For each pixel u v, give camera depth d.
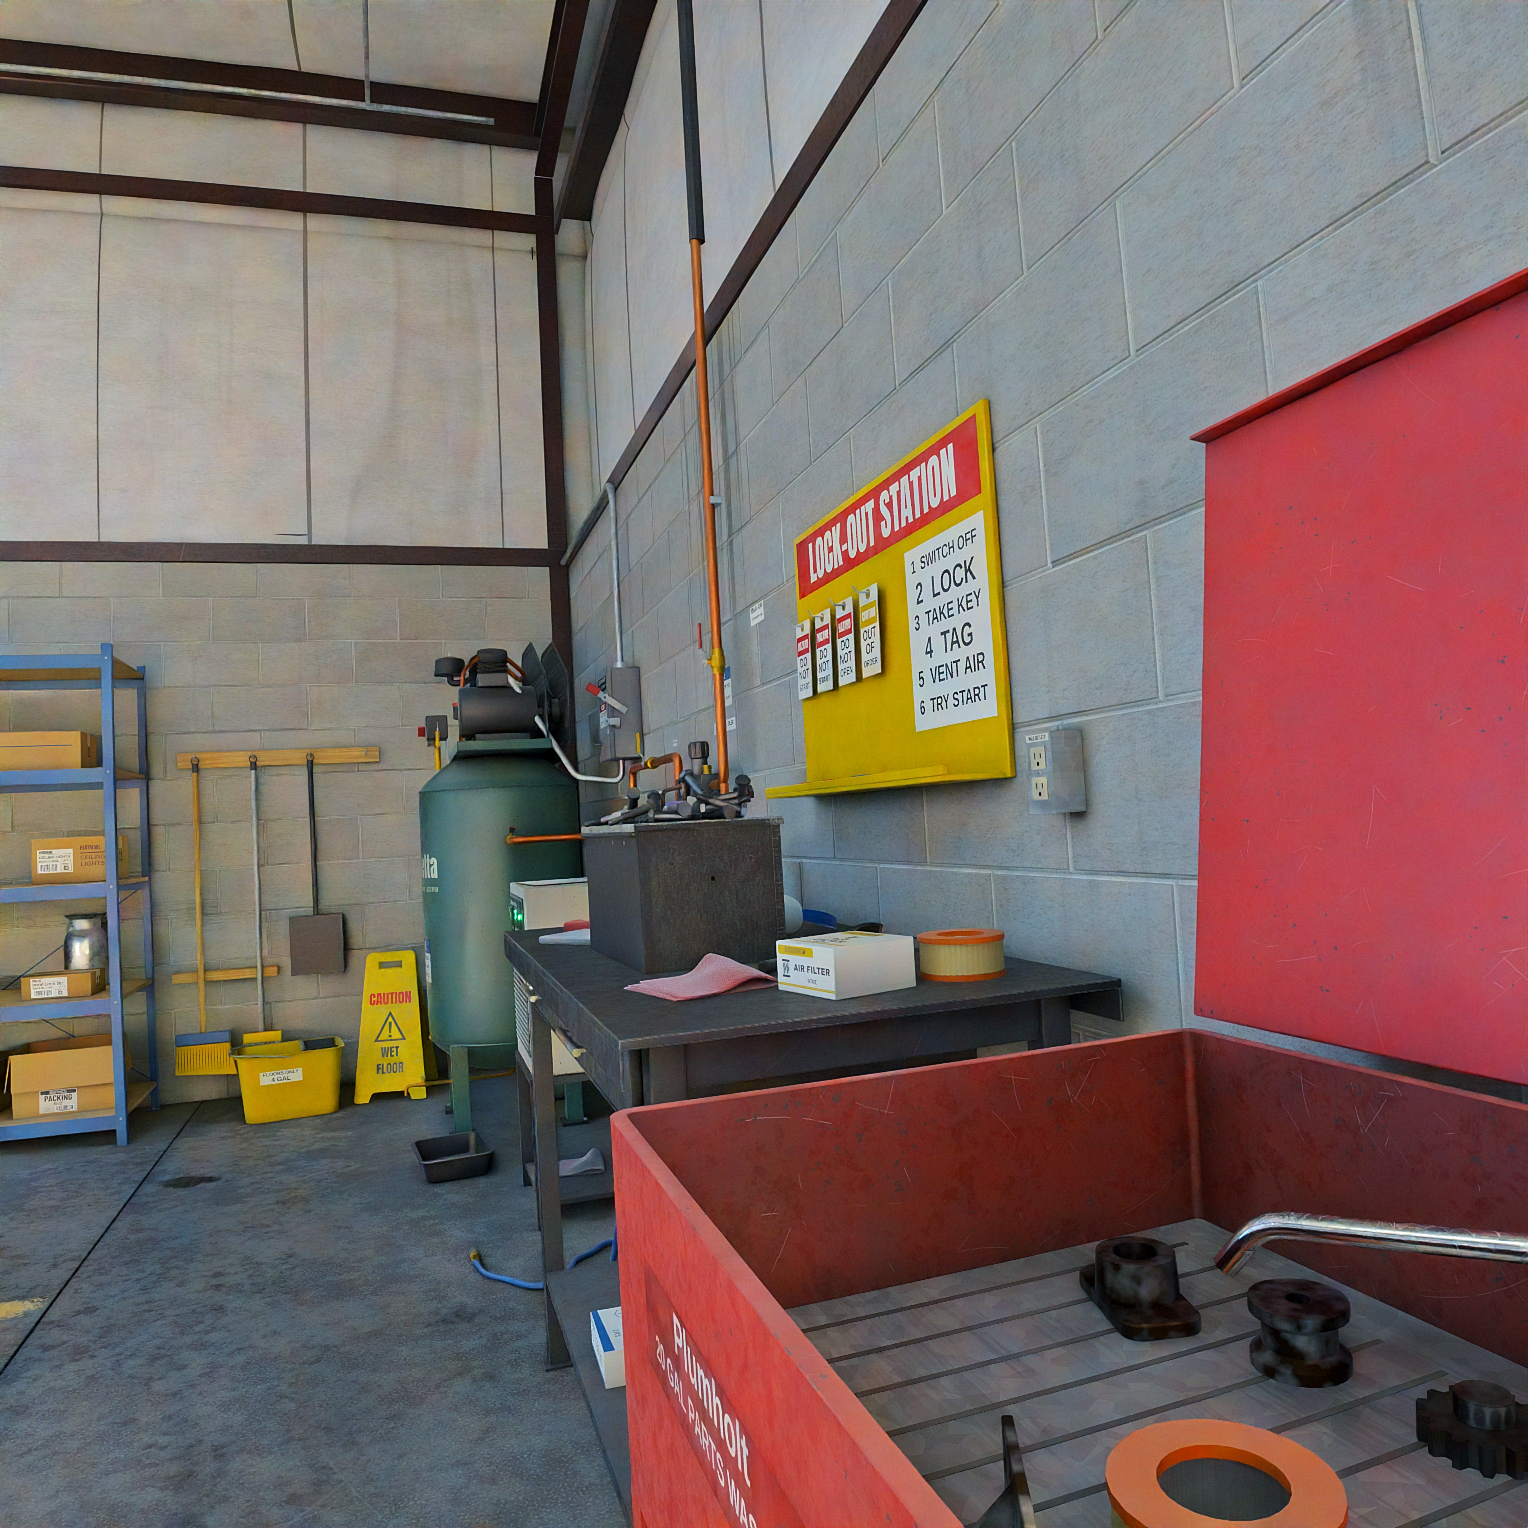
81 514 4.796
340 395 5.189
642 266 4.226
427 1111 4.315
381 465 5.219
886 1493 0.337
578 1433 1.937
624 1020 1.182
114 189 4.766
